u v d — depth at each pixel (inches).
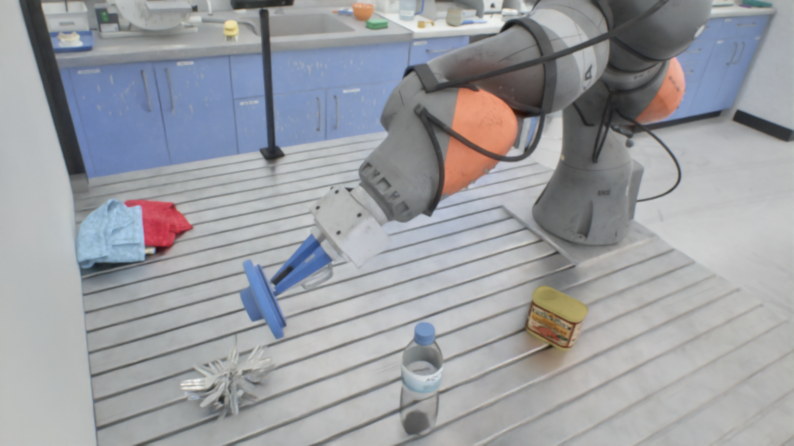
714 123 171.81
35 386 19.67
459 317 41.85
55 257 32.13
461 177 25.82
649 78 39.50
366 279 45.07
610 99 41.58
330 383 35.61
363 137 69.55
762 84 164.83
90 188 54.59
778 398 36.91
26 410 17.67
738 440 33.76
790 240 113.80
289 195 55.93
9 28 35.29
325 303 42.24
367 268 46.35
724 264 104.59
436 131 24.95
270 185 57.54
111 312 39.85
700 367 39.06
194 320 39.72
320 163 62.55
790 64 156.92
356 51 98.44
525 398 35.58
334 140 68.20
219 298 41.92
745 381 38.65
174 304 41.02
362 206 25.64
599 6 28.15
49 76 48.97
